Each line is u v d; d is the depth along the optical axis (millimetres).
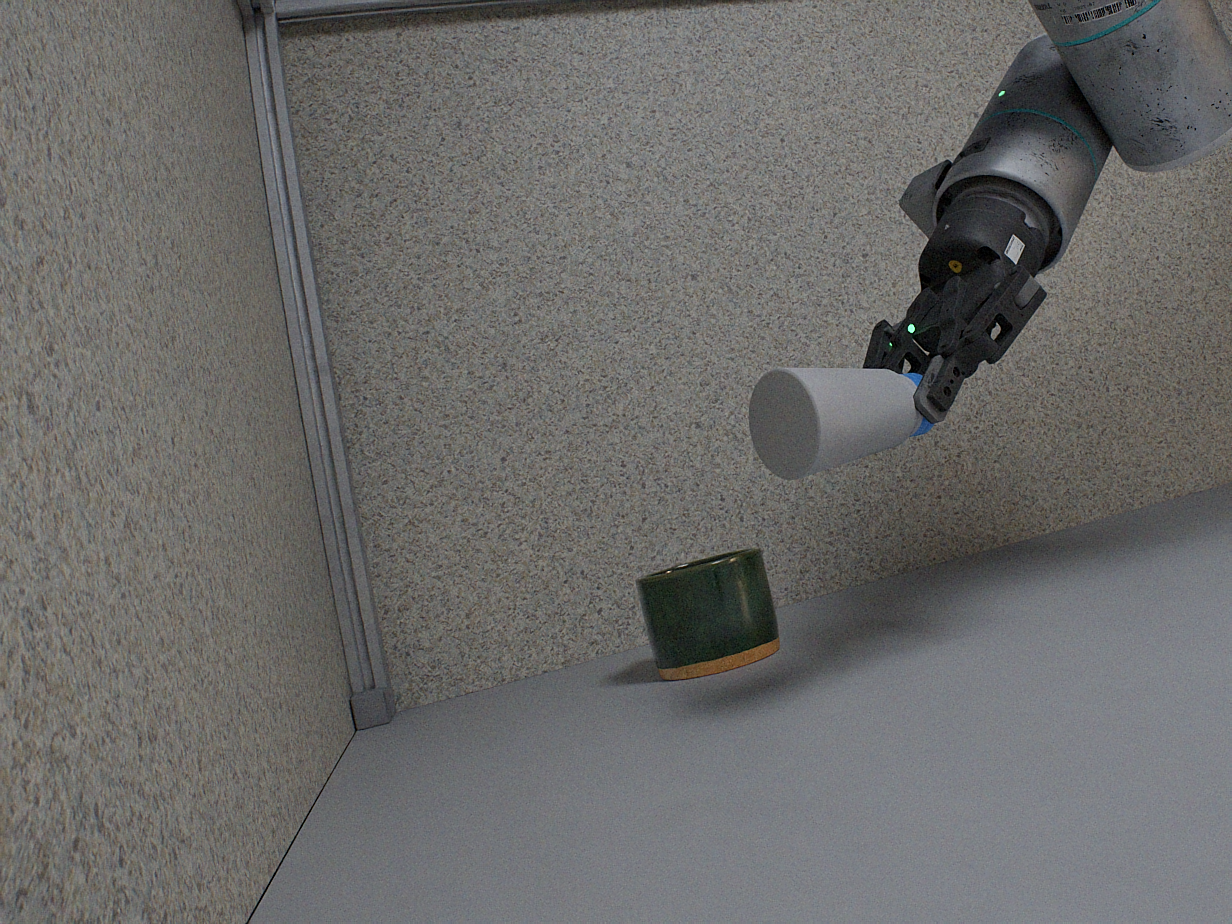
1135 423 1142
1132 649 507
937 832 328
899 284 1092
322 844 469
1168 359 1172
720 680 682
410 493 911
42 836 226
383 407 918
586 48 1042
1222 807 289
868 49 1138
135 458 369
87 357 333
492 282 968
